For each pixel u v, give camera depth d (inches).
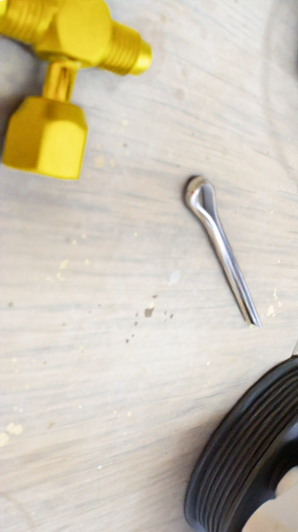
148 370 5.70
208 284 5.85
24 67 3.29
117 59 3.36
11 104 3.35
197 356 6.30
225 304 6.28
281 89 5.39
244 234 5.97
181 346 5.96
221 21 4.37
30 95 3.42
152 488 6.94
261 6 4.64
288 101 5.57
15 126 3.08
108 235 4.48
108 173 4.20
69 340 4.65
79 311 4.59
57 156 3.12
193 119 4.63
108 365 5.18
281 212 6.37
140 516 7.06
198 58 4.37
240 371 7.31
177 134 4.57
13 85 3.29
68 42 2.94
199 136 4.78
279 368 8.03
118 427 5.74
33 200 3.80
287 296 7.42
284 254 6.85
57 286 4.30
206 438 7.45
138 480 6.57
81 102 3.74
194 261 5.49
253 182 5.69
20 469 4.85
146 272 5.02
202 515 7.70
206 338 6.28
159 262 5.10
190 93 4.48
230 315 6.47
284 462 8.10
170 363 5.95
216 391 7.04
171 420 6.50
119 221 4.50
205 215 5.05
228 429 7.51
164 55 4.09
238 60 4.73
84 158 3.97
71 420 5.11
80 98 3.71
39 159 3.04
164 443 6.63
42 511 5.38
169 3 3.89
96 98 3.81
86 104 3.77
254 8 4.59
